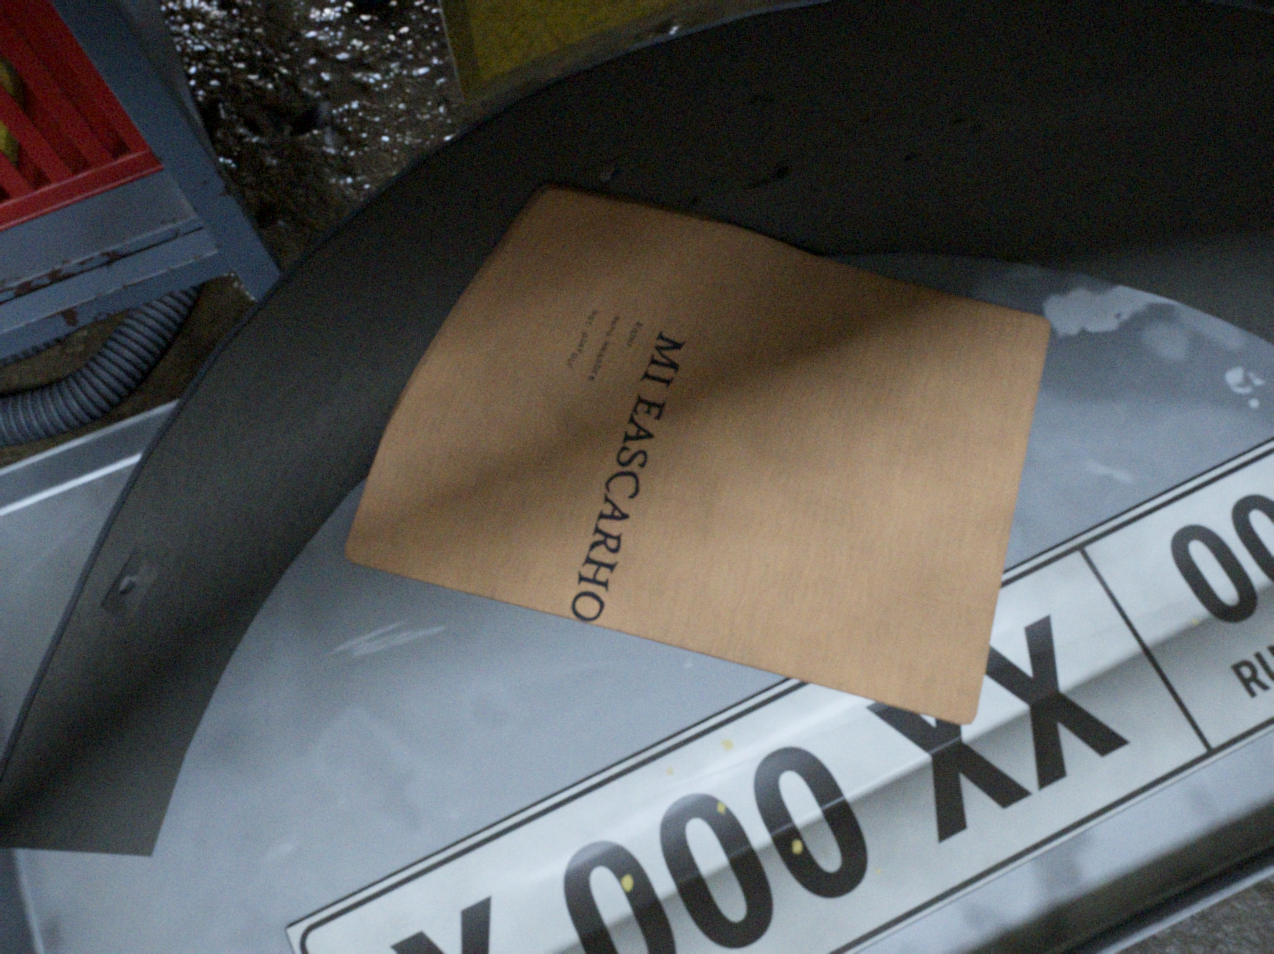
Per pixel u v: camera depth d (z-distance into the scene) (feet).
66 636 1.303
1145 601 1.705
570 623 1.720
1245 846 1.596
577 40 1.130
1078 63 1.483
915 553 1.728
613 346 1.814
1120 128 1.578
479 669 1.699
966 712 1.633
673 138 1.543
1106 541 1.737
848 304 1.873
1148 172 1.649
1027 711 1.654
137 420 1.736
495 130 1.372
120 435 1.752
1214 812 1.612
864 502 1.761
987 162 1.691
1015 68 1.501
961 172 1.719
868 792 1.620
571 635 1.714
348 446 1.709
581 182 1.553
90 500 1.800
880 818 1.608
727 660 1.686
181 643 1.569
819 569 1.725
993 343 1.848
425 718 1.676
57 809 1.366
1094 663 1.675
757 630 1.693
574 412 1.809
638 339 1.822
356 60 3.280
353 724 1.675
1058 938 1.561
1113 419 1.814
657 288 1.796
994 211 1.807
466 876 1.592
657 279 1.787
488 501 1.771
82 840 1.439
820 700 1.665
